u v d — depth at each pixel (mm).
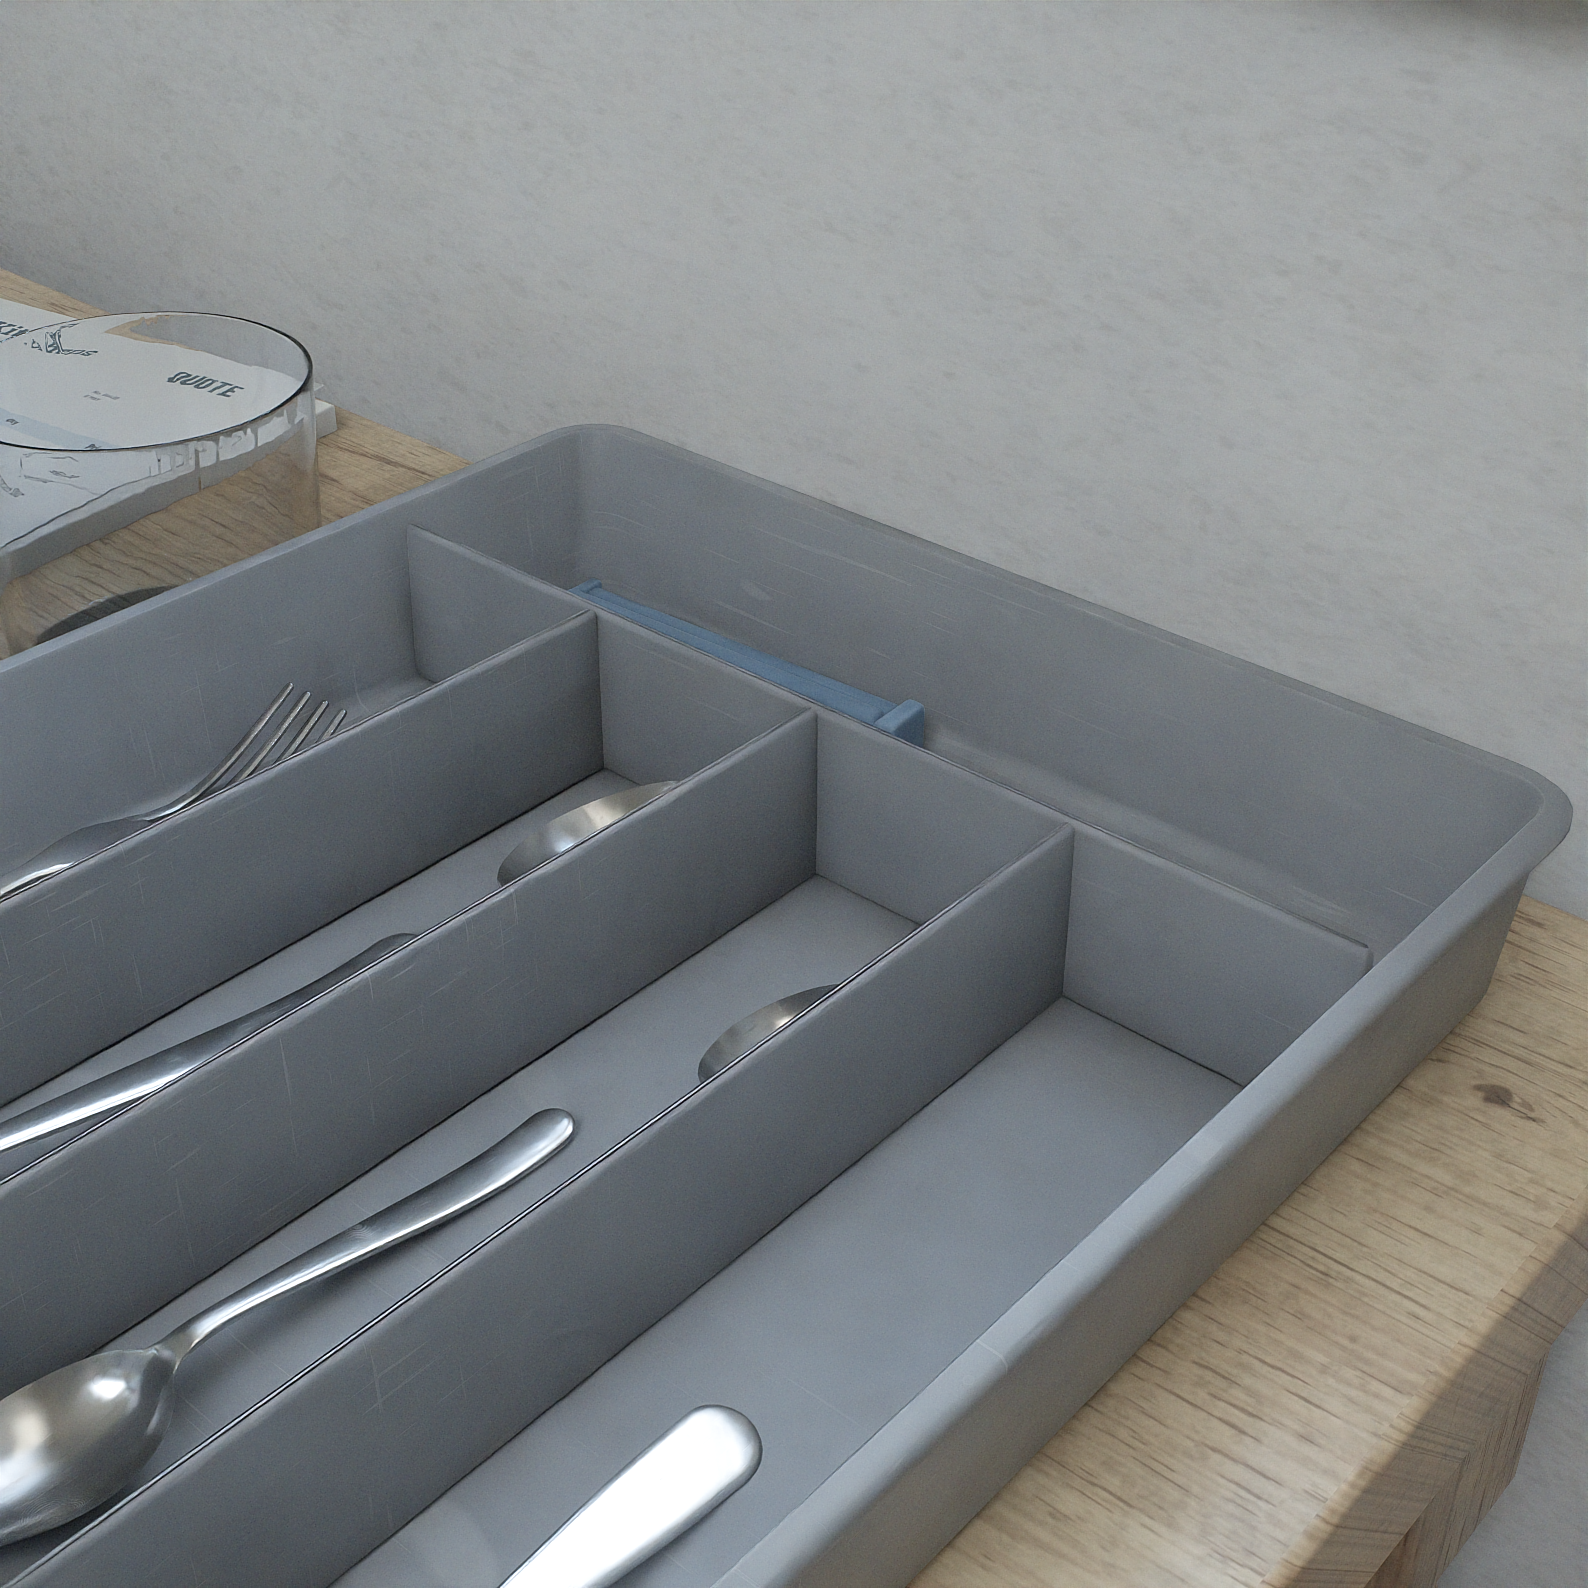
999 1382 320
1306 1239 411
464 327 757
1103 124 555
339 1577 344
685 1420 363
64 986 435
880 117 601
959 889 473
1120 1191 417
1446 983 437
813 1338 386
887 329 631
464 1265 340
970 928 425
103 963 441
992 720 541
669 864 459
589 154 682
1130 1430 373
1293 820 493
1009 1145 428
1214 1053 443
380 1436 338
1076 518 614
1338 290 531
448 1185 411
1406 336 524
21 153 899
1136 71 543
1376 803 477
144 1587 308
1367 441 543
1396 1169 427
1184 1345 389
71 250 905
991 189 587
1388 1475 374
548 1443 366
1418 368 526
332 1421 328
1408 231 513
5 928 420
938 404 630
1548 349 502
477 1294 344
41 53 860
